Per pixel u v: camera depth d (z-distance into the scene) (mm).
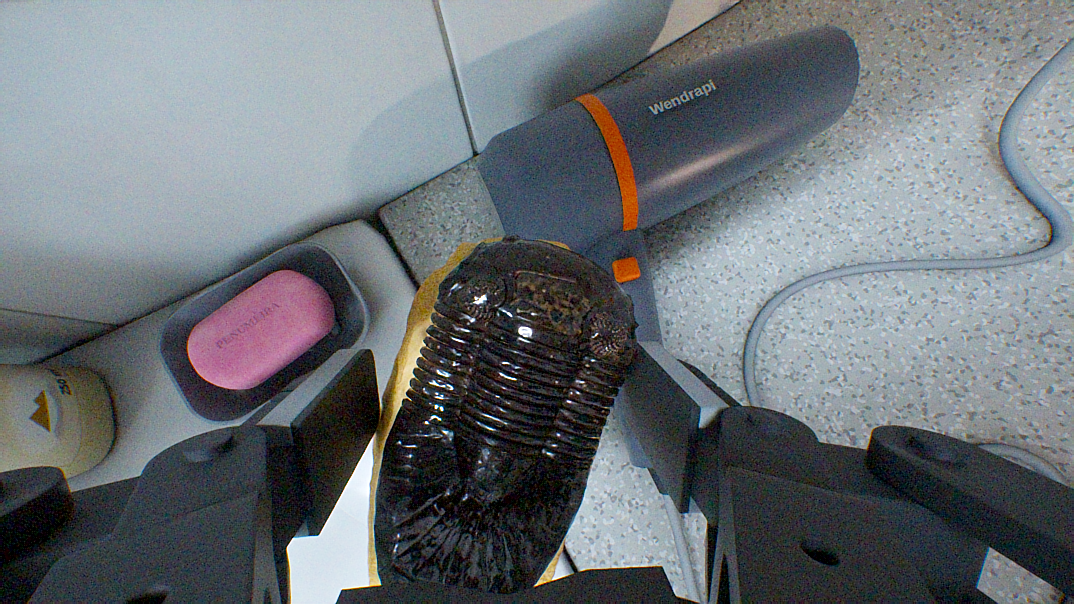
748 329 264
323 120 208
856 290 267
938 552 56
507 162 202
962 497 51
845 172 282
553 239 213
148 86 162
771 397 256
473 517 80
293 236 272
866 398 254
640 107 204
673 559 240
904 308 264
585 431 87
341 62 188
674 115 204
